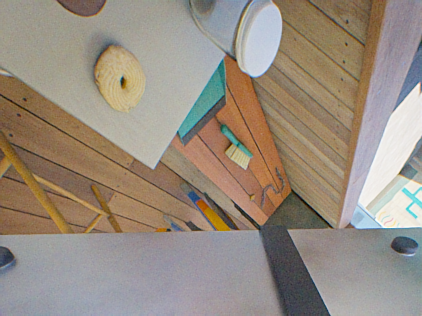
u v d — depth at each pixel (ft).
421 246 0.203
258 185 5.360
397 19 1.446
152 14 0.899
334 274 0.170
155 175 5.025
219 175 4.163
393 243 0.196
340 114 2.495
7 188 3.412
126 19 0.859
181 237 0.191
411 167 31.809
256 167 4.787
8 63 0.745
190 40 1.049
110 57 0.864
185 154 3.325
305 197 6.778
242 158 4.031
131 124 1.129
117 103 0.978
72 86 0.888
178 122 1.289
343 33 1.719
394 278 0.171
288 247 0.181
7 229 3.793
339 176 3.781
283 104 3.312
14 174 3.352
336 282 0.165
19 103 2.890
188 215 6.794
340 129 2.710
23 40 0.734
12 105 2.862
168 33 0.975
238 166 4.355
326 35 1.846
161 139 1.291
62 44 0.795
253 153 4.388
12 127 2.998
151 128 1.209
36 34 0.743
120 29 0.867
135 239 0.186
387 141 16.317
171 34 0.985
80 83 0.897
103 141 3.847
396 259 0.187
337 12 1.627
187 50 1.069
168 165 5.072
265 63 0.981
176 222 6.645
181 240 0.189
